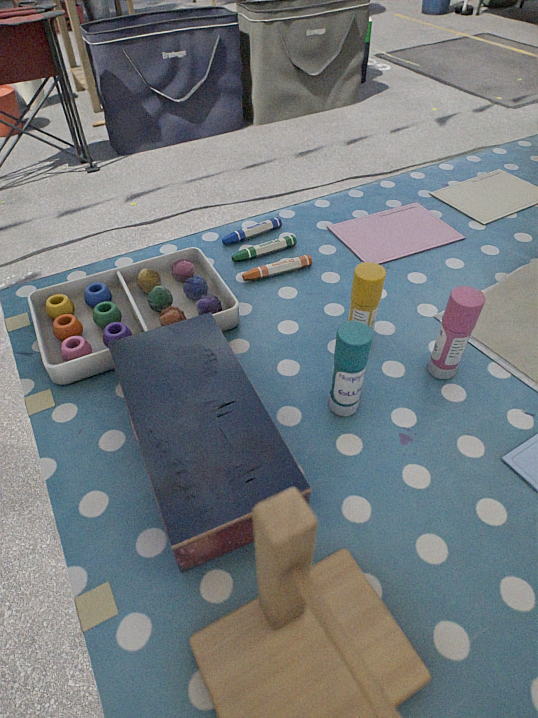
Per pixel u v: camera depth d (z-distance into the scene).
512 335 0.505
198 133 2.621
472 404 0.447
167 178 2.327
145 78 2.323
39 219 2.080
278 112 2.766
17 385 1.420
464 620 0.321
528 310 0.528
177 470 0.351
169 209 2.121
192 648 0.297
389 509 0.377
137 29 2.176
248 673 0.285
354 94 2.931
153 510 0.379
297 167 2.386
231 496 0.336
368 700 0.190
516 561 0.347
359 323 0.389
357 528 0.366
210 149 2.551
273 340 0.510
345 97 2.910
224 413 0.386
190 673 0.303
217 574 0.345
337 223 0.666
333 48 2.684
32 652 0.939
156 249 0.634
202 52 2.366
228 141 2.619
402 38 4.024
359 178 2.294
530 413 0.439
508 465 0.401
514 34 4.053
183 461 0.356
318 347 0.502
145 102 2.396
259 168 2.385
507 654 0.307
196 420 0.382
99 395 0.462
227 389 0.404
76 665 0.923
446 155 2.452
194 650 0.295
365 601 0.312
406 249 0.619
